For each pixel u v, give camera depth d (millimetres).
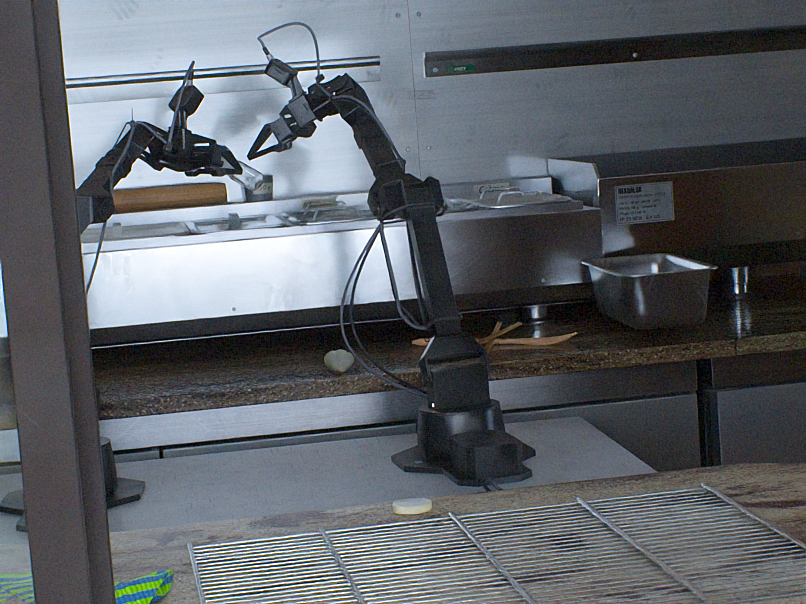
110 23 3644
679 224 3465
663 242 3464
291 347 3367
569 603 1529
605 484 1964
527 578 1610
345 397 2992
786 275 3898
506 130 3797
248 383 2979
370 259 3305
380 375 2824
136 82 3644
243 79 3689
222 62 3688
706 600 1487
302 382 2951
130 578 1723
